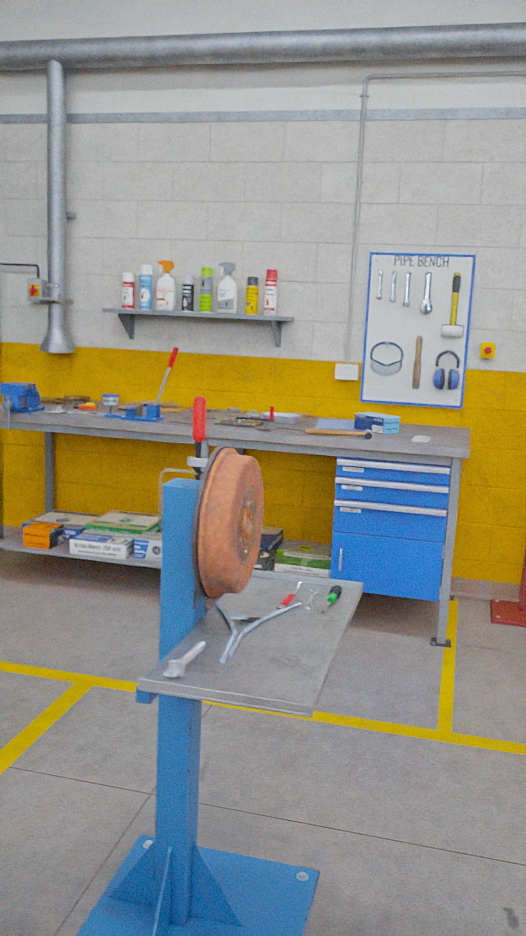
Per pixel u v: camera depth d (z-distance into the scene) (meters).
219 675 1.538
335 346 4.287
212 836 2.256
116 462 4.699
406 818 2.378
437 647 3.640
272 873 2.100
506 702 3.139
